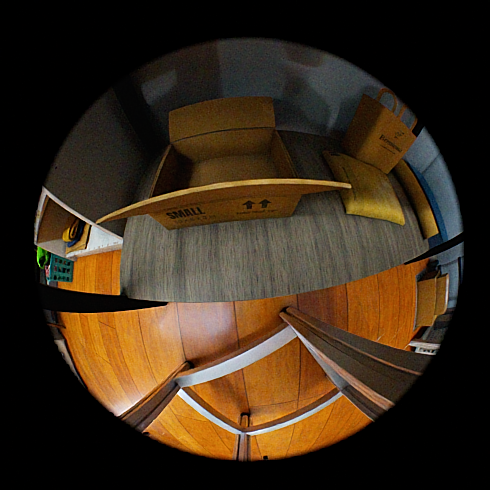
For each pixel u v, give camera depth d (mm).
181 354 355
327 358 100
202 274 240
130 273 240
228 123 225
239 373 339
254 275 238
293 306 400
